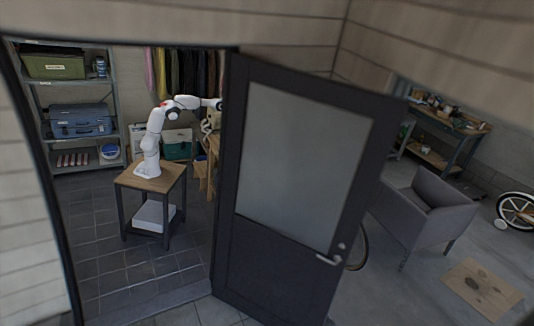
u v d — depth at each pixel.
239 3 1.541
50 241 1.764
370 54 1.726
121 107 3.986
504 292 3.224
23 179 1.535
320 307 2.164
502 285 3.290
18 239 1.684
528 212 4.227
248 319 2.568
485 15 1.253
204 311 2.572
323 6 1.753
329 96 1.507
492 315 2.987
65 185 3.559
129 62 3.759
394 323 2.737
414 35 1.488
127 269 2.792
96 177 3.735
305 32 1.786
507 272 3.452
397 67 1.587
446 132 4.516
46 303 1.974
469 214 3.091
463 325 2.848
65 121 3.338
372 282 3.045
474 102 1.298
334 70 1.995
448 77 1.374
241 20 1.587
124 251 2.939
